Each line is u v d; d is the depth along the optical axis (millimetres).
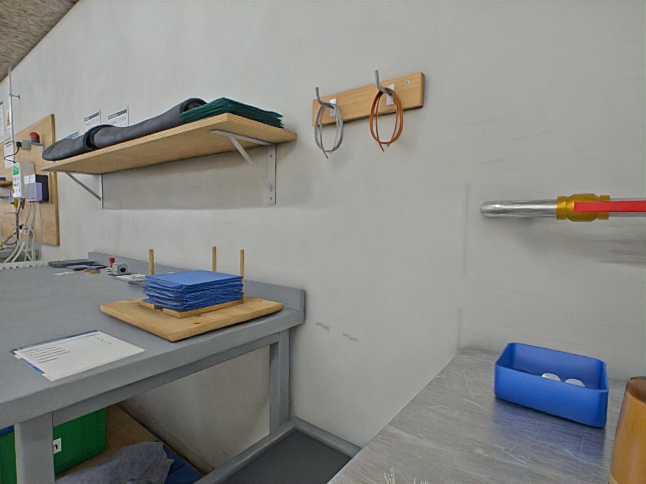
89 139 1350
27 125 2655
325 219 936
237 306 909
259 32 1058
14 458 1181
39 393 512
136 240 1627
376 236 843
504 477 349
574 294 607
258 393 1140
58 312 926
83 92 1938
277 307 928
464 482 341
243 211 1143
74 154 1409
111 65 1702
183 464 1338
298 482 723
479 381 556
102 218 1859
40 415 516
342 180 896
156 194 1491
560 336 623
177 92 1353
